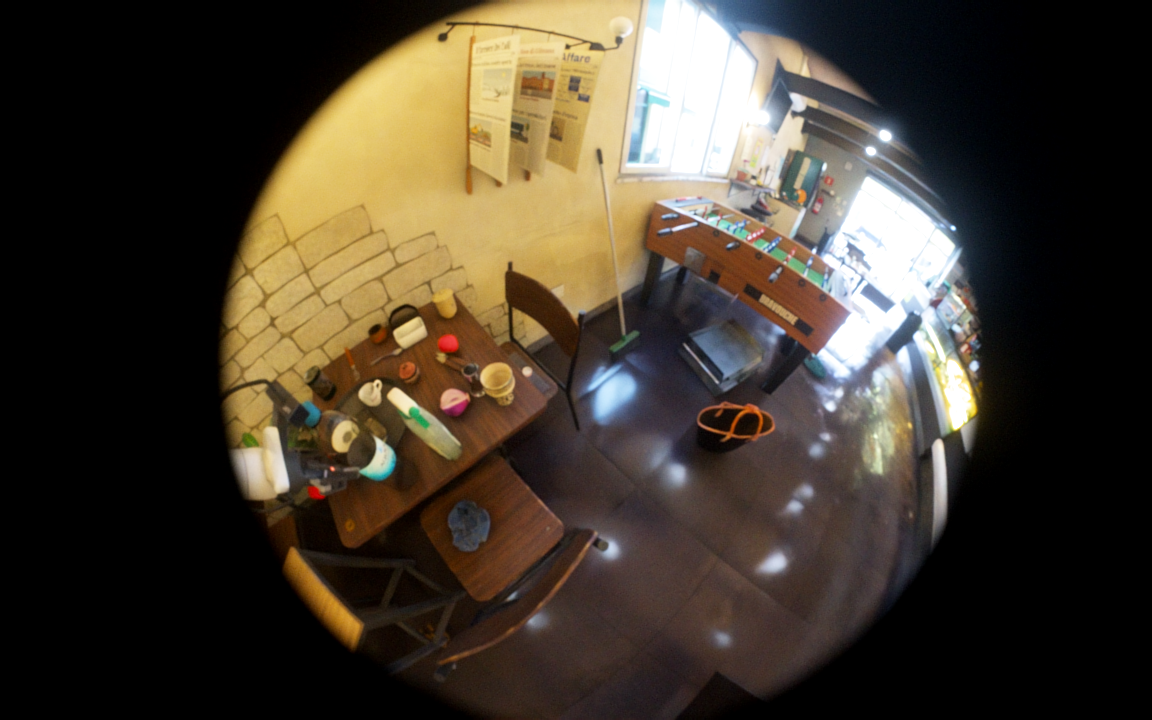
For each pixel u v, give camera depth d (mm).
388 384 638
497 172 608
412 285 844
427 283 900
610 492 1214
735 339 1817
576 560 390
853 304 2034
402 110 406
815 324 1157
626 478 1268
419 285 876
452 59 369
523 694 510
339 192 434
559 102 586
